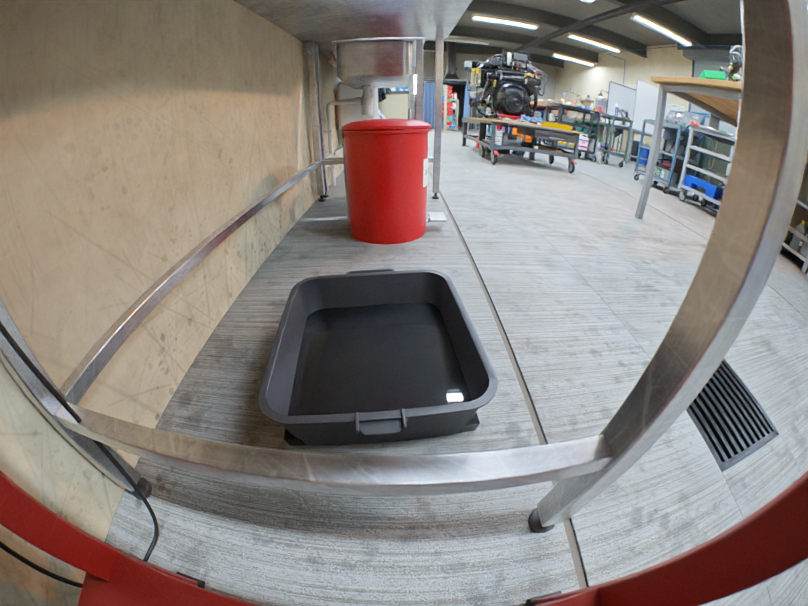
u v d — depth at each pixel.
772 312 0.702
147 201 0.427
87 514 0.219
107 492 0.275
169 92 0.418
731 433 0.375
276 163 1.035
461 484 0.196
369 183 0.967
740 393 0.449
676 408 0.153
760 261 0.087
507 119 2.768
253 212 0.786
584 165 3.514
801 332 0.573
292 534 0.321
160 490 0.335
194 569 0.248
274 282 0.869
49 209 0.219
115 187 0.342
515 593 0.251
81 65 0.194
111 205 0.340
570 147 4.085
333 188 1.843
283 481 0.197
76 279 0.281
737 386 0.462
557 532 0.313
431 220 1.136
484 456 0.211
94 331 0.316
